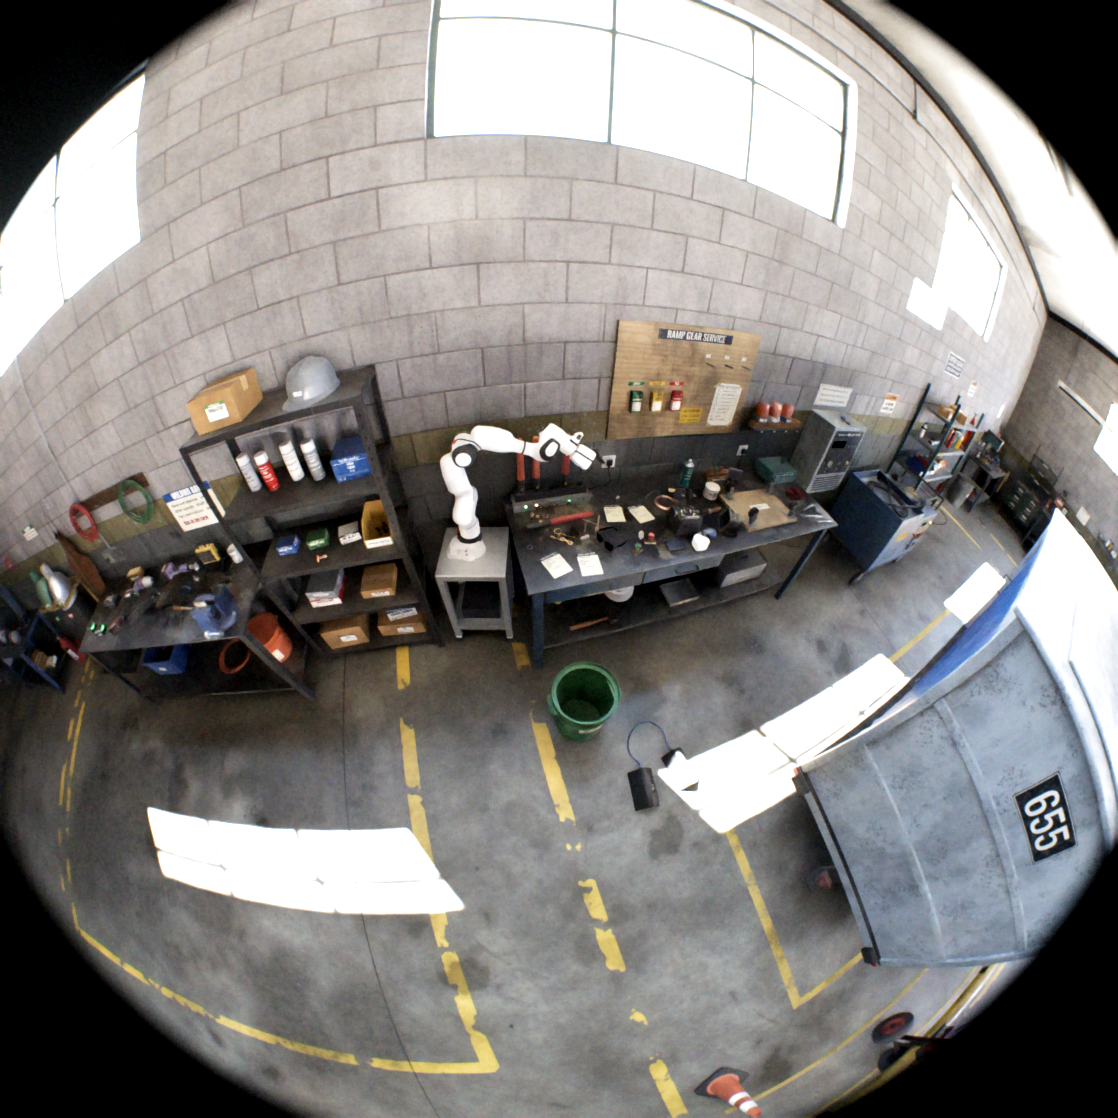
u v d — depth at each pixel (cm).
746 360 189.6
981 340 208.0
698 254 140.9
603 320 159.7
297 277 104.7
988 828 37.4
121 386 90.0
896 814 79.0
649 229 129.3
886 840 80.5
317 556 168.8
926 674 165.3
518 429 191.7
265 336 116.0
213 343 105.8
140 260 58.1
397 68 50.4
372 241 106.4
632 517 209.9
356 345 135.9
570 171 104.0
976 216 93.2
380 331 135.4
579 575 178.5
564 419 194.7
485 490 213.9
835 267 149.9
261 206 75.3
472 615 235.6
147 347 87.5
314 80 40.9
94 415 87.1
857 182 103.3
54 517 96.5
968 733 58.7
